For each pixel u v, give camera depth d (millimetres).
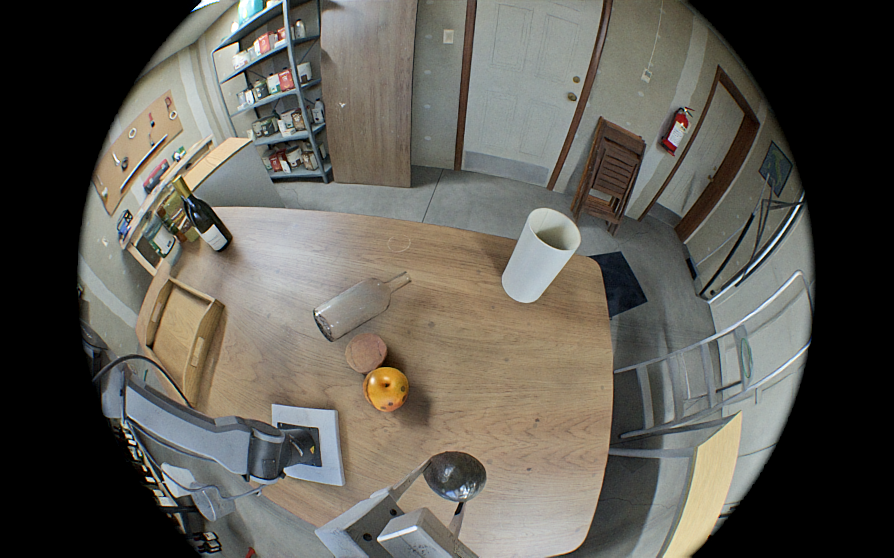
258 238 546
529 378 392
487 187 1859
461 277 502
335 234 555
